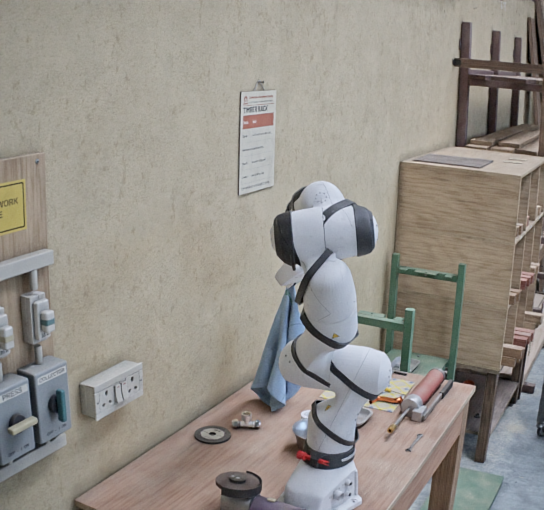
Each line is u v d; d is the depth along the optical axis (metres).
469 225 3.382
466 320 3.481
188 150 1.993
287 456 2.007
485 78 4.069
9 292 1.473
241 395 2.369
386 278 3.543
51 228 1.585
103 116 1.676
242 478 1.721
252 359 2.483
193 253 2.088
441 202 3.421
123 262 1.822
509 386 4.162
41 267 1.513
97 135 1.669
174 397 2.104
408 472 1.931
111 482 1.837
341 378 1.690
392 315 3.527
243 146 2.229
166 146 1.905
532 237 3.795
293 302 2.210
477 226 3.365
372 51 3.012
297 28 2.422
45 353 1.590
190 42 1.922
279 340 2.227
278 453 2.022
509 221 3.290
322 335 1.609
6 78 1.401
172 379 2.083
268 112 2.329
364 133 3.052
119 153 1.748
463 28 4.123
